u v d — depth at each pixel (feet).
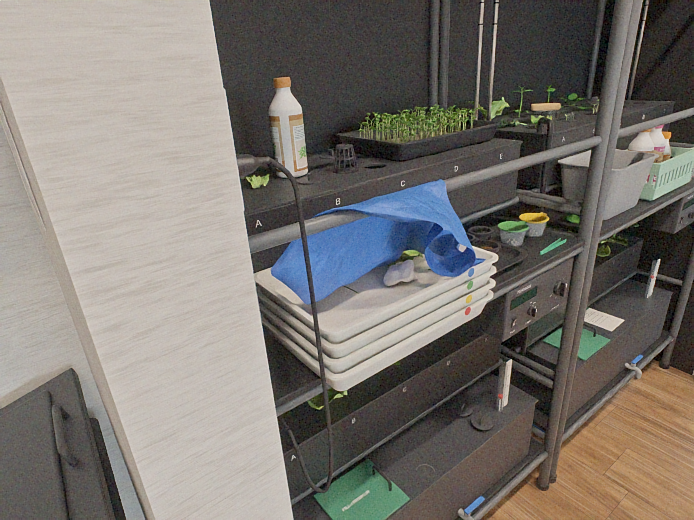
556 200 4.017
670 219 5.130
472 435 4.044
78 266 1.164
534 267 3.357
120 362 1.306
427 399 4.165
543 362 4.985
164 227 1.267
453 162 3.405
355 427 3.644
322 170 3.299
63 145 1.067
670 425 5.688
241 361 1.564
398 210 2.134
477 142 3.839
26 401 3.062
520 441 4.435
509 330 3.466
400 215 2.128
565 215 4.305
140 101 1.137
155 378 1.388
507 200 4.044
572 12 5.662
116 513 2.732
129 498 4.086
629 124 4.975
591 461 5.274
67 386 3.156
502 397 4.226
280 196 2.735
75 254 1.152
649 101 5.680
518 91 4.976
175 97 1.184
